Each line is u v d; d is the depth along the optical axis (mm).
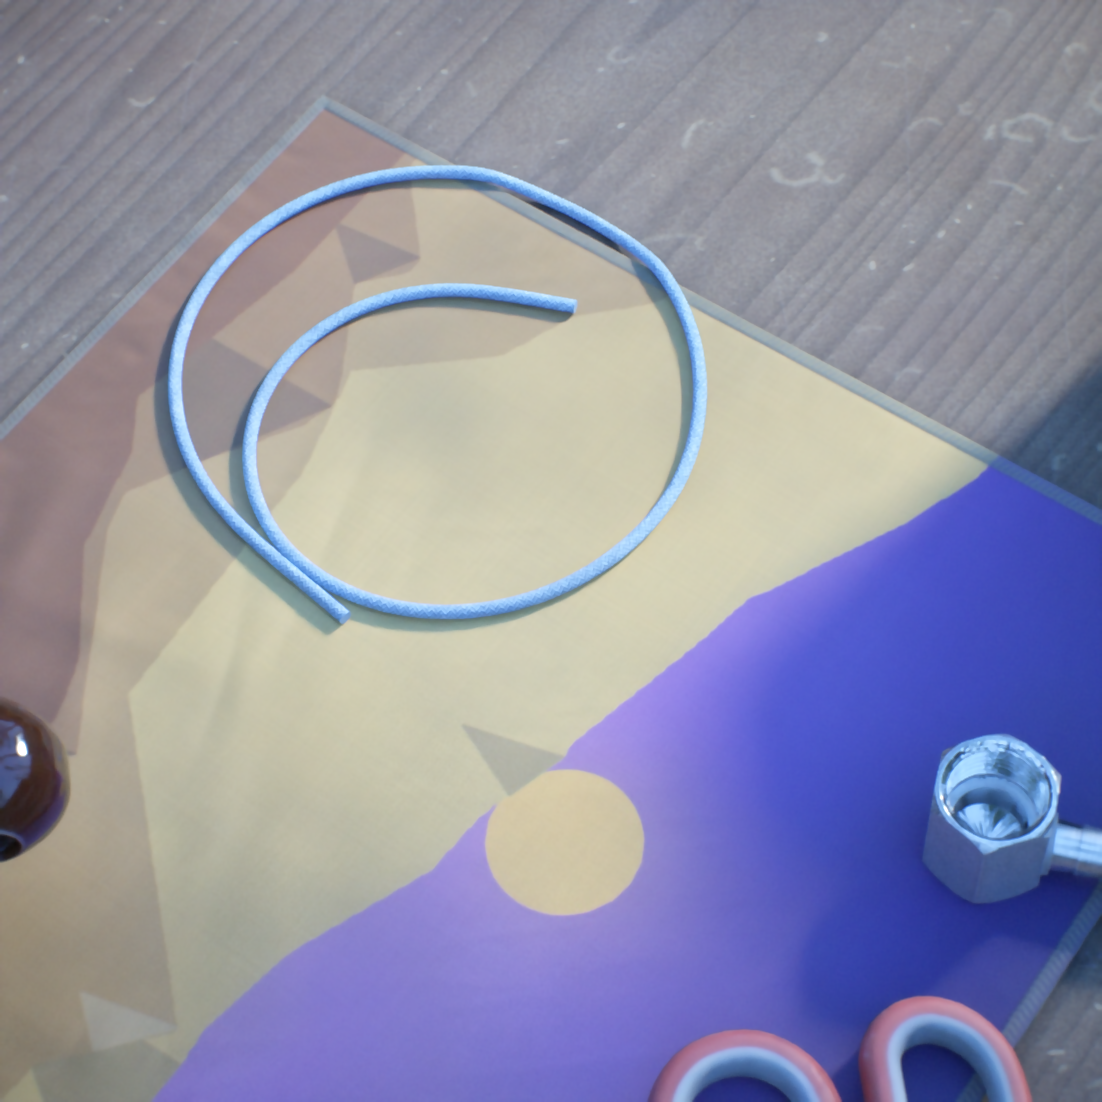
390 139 649
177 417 601
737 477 588
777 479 588
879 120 649
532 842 541
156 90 667
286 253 631
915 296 618
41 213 646
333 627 572
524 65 665
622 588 574
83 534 589
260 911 536
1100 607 565
